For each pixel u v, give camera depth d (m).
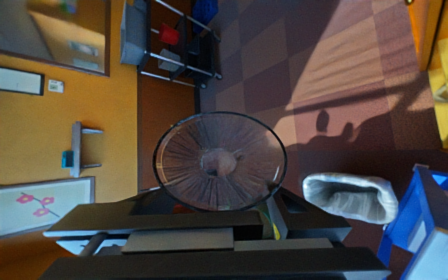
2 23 1.206
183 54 1.609
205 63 1.764
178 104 2.086
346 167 0.929
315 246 0.055
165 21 2.101
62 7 1.440
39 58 1.303
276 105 1.306
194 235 0.057
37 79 1.292
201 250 0.053
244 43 1.611
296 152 1.166
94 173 1.460
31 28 1.301
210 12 1.994
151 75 1.746
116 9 1.735
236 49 1.706
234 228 0.060
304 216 0.083
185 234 0.058
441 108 0.611
